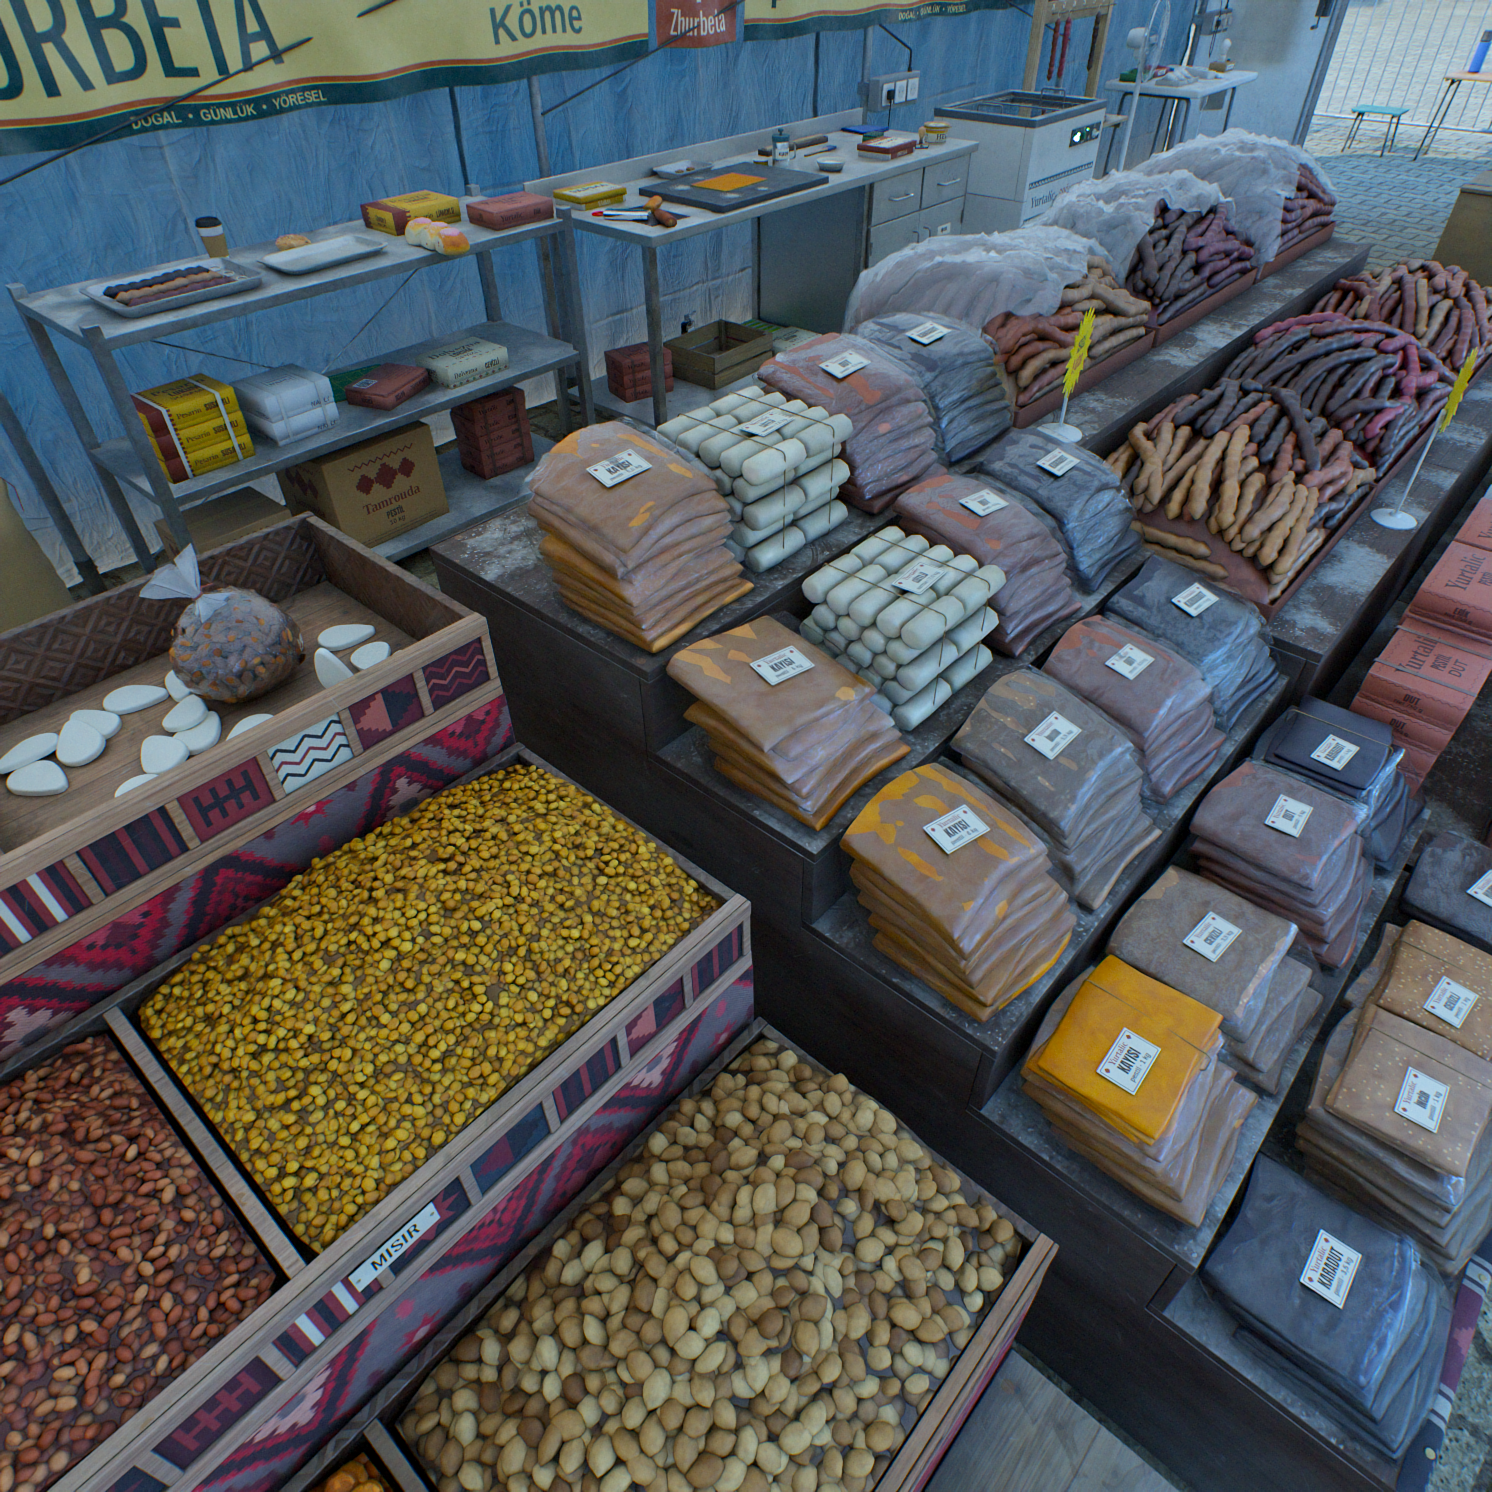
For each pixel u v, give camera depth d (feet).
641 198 11.427
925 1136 4.454
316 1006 2.858
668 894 3.362
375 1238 2.529
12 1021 2.912
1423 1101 3.858
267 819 3.277
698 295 15.013
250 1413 2.462
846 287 13.451
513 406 11.077
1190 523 5.682
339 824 3.517
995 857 3.824
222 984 3.019
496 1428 2.726
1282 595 5.527
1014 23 18.017
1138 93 19.278
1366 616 6.297
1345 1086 3.917
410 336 11.842
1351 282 8.046
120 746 3.575
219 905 3.283
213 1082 2.805
